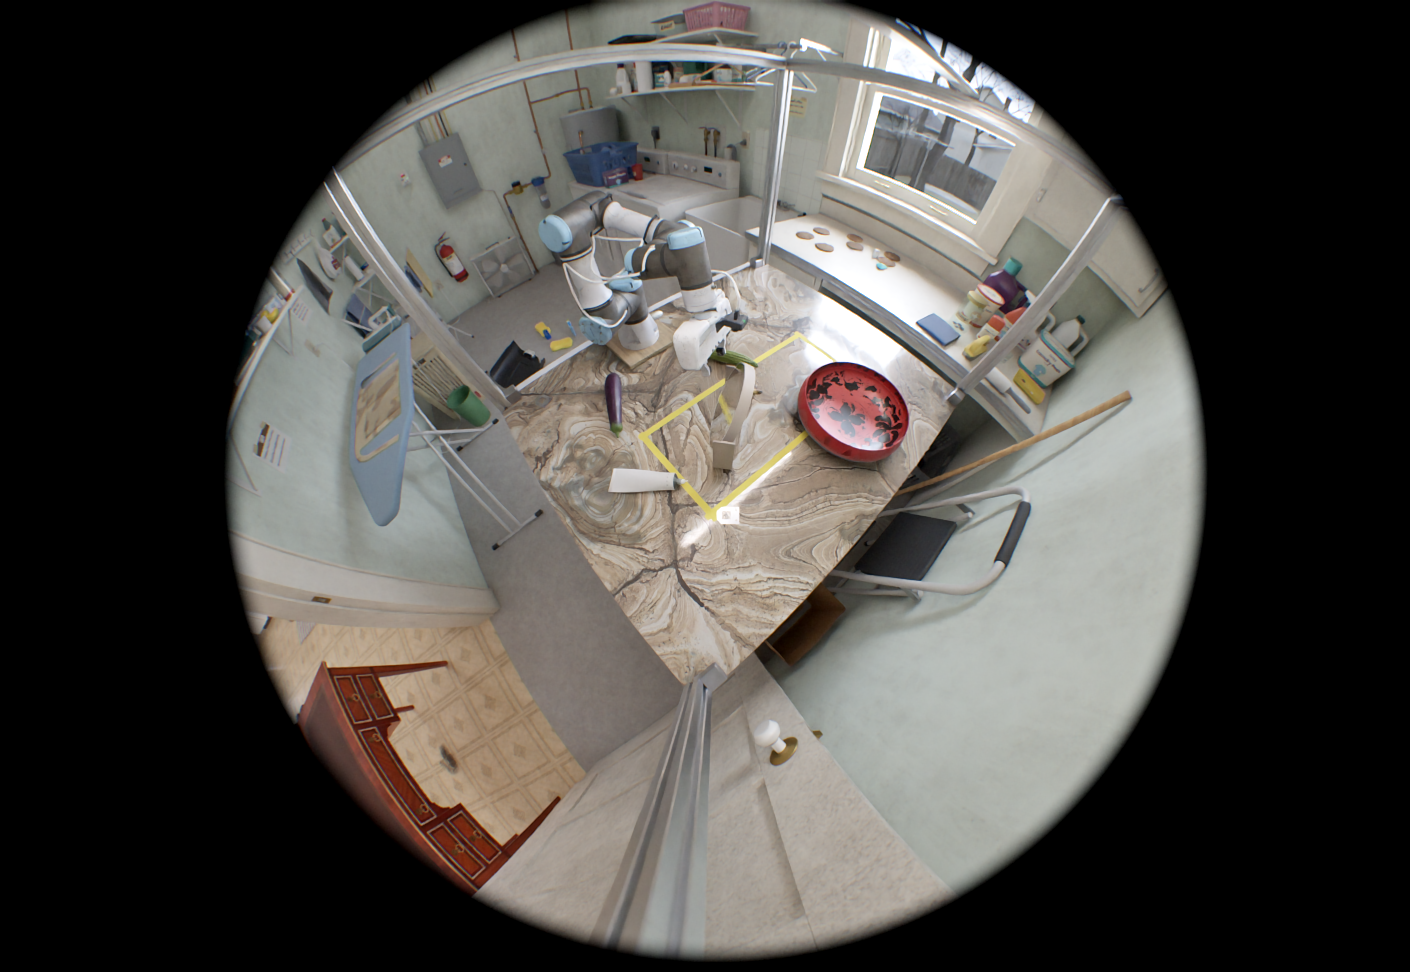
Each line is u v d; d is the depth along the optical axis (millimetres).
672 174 1640
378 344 960
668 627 541
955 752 252
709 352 547
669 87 1003
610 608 1344
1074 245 420
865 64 537
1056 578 331
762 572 587
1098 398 473
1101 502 317
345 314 1030
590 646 1264
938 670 430
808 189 1270
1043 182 374
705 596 567
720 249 1425
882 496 656
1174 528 134
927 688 413
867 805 195
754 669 915
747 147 1290
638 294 690
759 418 743
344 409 867
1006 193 600
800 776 311
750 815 294
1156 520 174
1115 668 133
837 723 521
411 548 967
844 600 1199
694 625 543
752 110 1065
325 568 484
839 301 1353
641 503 647
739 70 749
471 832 451
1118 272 335
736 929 102
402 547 915
